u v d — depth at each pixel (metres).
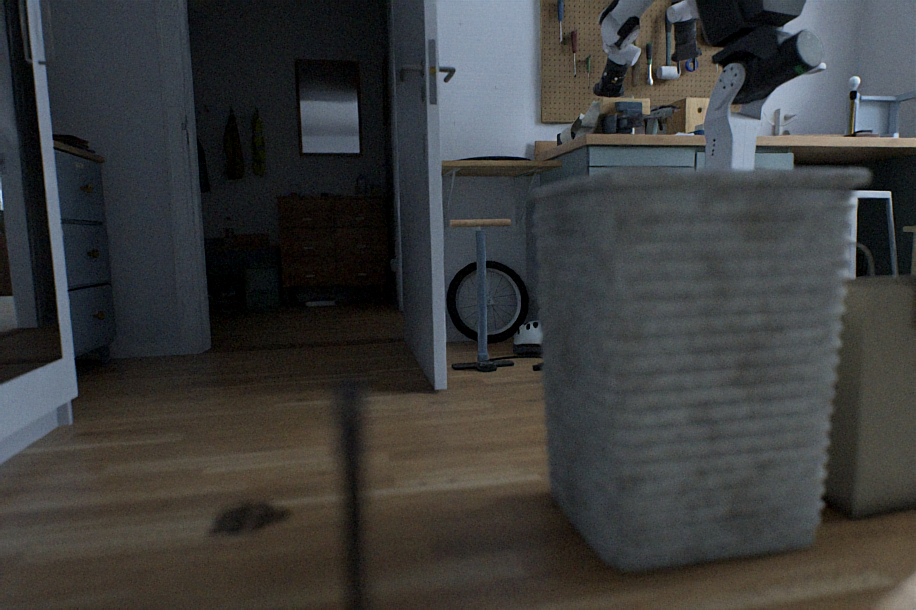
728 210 0.807
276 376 2.166
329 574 0.879
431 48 1.762
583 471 0.934
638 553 0.858
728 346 0.838
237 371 2.264
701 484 0.862
